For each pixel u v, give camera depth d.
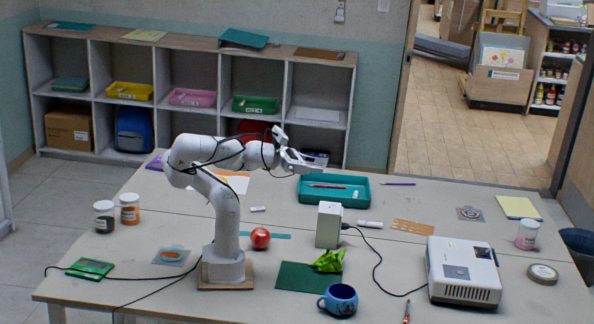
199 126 4.618
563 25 5.924
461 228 2.512
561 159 4.515
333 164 4.626
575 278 2.245
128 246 2.201
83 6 4.343
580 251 3.703
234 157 1.869
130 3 4.299
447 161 5.054
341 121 4.238
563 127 4.887
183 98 4.396
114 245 2.200
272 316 1.915
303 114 4.273
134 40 4.066
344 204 2.586
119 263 2.104
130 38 4.073
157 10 4.299
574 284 2.209
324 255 2.158
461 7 7.344
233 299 1.976
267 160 1.916
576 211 4.173
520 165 5.100
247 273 2.094
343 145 4.559
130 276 2.042
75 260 2.099
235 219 1.968
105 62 4.380
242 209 2.510
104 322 2.956
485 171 4.932
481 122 5.987
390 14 4.143
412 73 7.381
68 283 1.982
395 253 2.301
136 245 2.211
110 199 4.039
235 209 1.953
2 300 3.042
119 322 2.609
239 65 4.388
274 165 1.934
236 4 4.224
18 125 4.290
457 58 7.601
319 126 4.166
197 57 4.397
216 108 4.274
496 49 6.277
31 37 4.194
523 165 5.105
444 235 2.450
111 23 4.373
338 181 2.776
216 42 4.191
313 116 4.253
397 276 2.166
